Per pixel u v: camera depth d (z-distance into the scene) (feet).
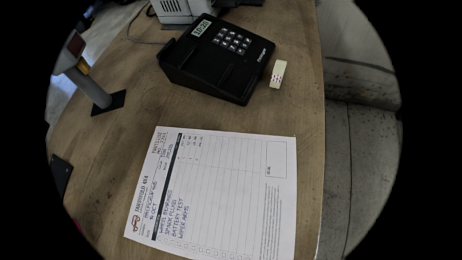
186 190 0.863
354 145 3.703
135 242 0.772
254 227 0.737
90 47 8.015
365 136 3.746
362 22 2.254
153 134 1.053
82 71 0.904
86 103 1.315
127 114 1.170
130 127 1.112
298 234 0.693
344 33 2.600
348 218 3.039
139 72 1.364
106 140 1.096
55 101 6.486
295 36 1.279
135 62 1.442
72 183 0.982
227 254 0.699
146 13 1.858
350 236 2.857
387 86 3.221
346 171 3.480
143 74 1.342
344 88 3.811
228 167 0.885
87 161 1.043
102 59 1.588
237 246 0.710
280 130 0.937
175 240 0.756
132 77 1.351
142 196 0.880
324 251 2.847
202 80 1.005
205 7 1.326
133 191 0.902
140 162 0.979
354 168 3.473
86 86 0.996
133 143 1.049
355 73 3.297
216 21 1.191
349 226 2.960
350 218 3.030
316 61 1.128
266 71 1.150
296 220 0.722
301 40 1.248
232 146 0.935
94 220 0.849
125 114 1.173
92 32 9.006
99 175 0.980
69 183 0.985
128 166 0.979
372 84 3.376
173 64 1.017
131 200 0.880
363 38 2.519
